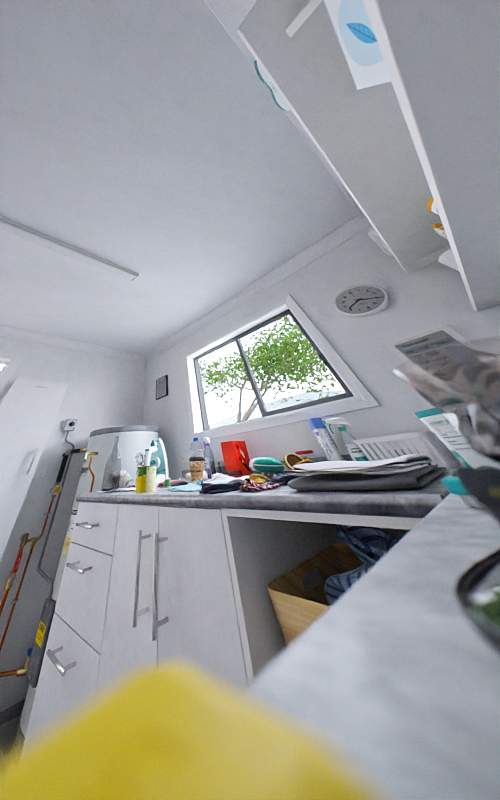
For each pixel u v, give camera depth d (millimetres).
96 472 1375
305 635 101
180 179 1122
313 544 635
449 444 448
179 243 1442
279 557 554
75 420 1826
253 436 1276
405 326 996
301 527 651
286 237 1479
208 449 1463
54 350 2201
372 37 341
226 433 1400
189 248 1483
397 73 278
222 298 1967
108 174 1074
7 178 1050
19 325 2031
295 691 78
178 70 813
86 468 1430
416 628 98
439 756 58
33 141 945
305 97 507
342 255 1423
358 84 429
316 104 518
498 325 795
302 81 484
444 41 258
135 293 1809
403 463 451
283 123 970
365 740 63
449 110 313
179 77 828
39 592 1192
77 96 845
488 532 186
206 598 496
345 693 75
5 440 1417
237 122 953
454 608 107
